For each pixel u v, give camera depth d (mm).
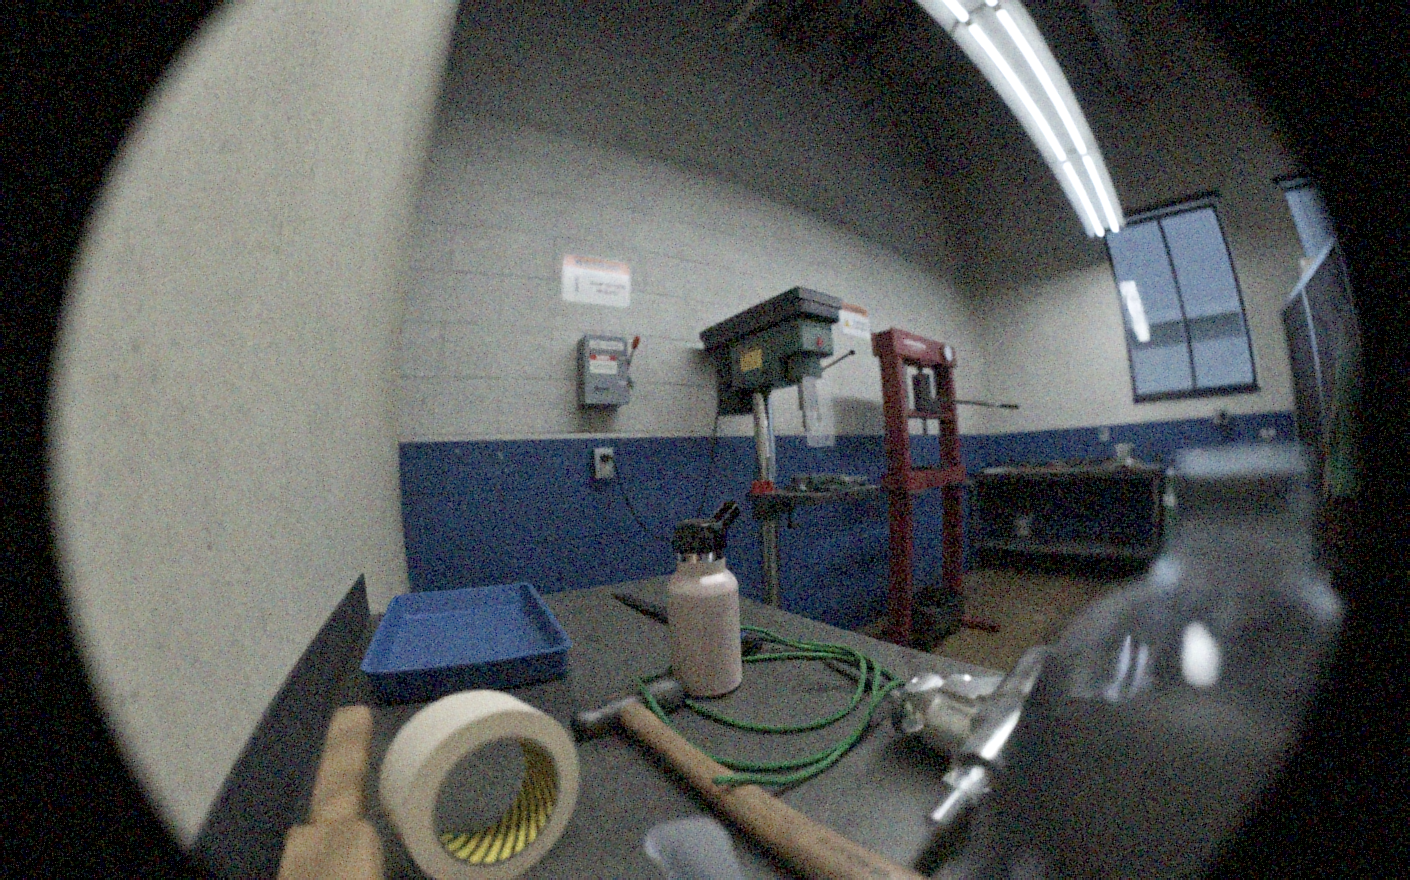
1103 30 1497
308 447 371
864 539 2568
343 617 418
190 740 91
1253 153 1288
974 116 3440
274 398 273
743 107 2249
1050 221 3050
